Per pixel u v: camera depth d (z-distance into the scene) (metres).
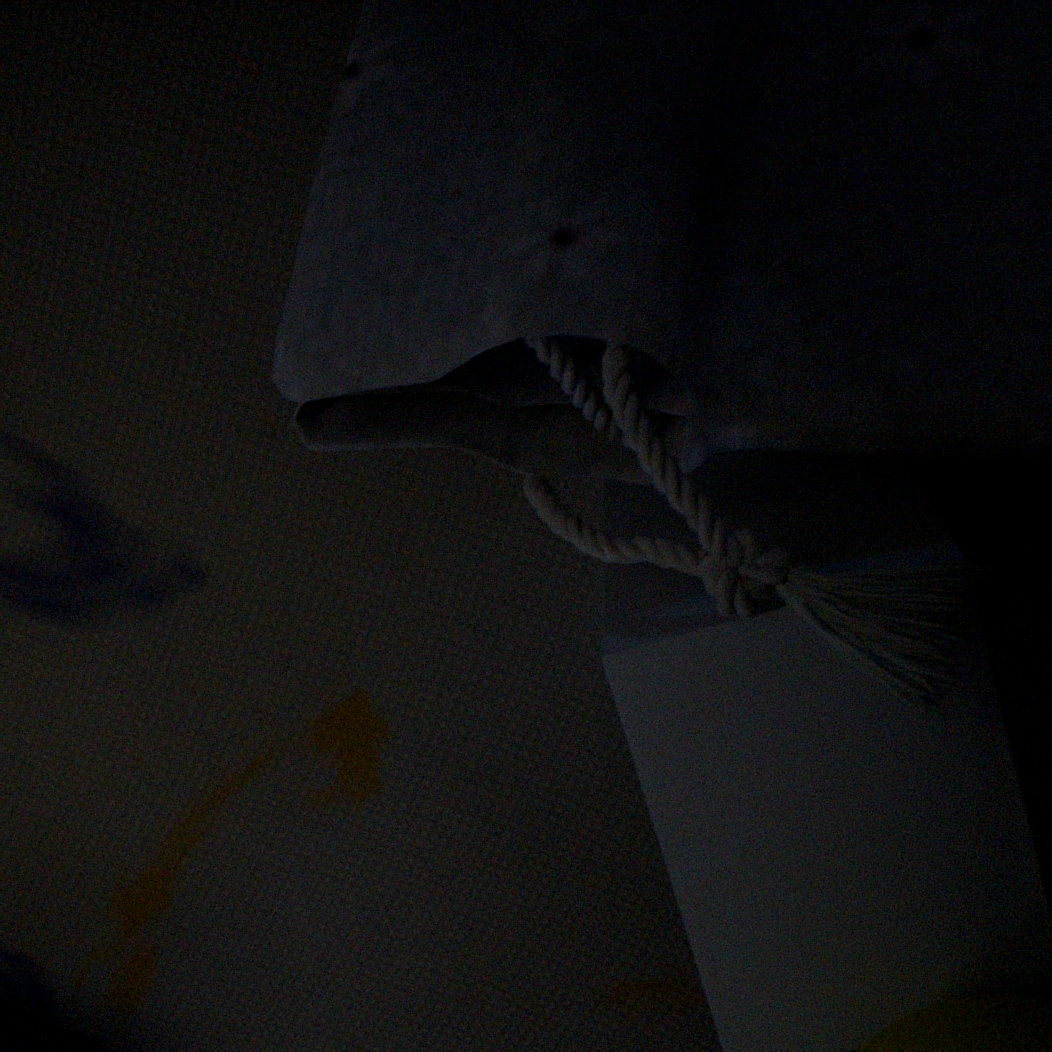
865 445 0.146
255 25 0.225
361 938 0.273
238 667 0.260
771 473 0.182
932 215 0.148
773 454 0.188
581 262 0.150
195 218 0.236
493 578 0.246
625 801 0.255
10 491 0.257
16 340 0.248
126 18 0.228
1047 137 0.147
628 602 0.162
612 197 0.152
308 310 0.164
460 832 0.262
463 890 0.266
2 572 0.262
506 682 0.252
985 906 0.153
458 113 0.165
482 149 0.163
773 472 0.182
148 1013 0.287
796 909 0.157
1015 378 0.140
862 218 0.150
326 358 0.162
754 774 0.153
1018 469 0.225
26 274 0.244
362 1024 0.279
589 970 0.267
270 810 0.268
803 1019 0.161
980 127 0.149
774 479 0.180
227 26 0.226
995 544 0.230
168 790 0.270
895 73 0.154
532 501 0.164
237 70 0.227
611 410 0.159
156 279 0.240
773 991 0.160
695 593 0.158
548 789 0.257
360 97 0.172
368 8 0.177
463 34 0.169
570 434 0.168
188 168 0.234
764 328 0.149
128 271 0.241
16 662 0.268
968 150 0.149
